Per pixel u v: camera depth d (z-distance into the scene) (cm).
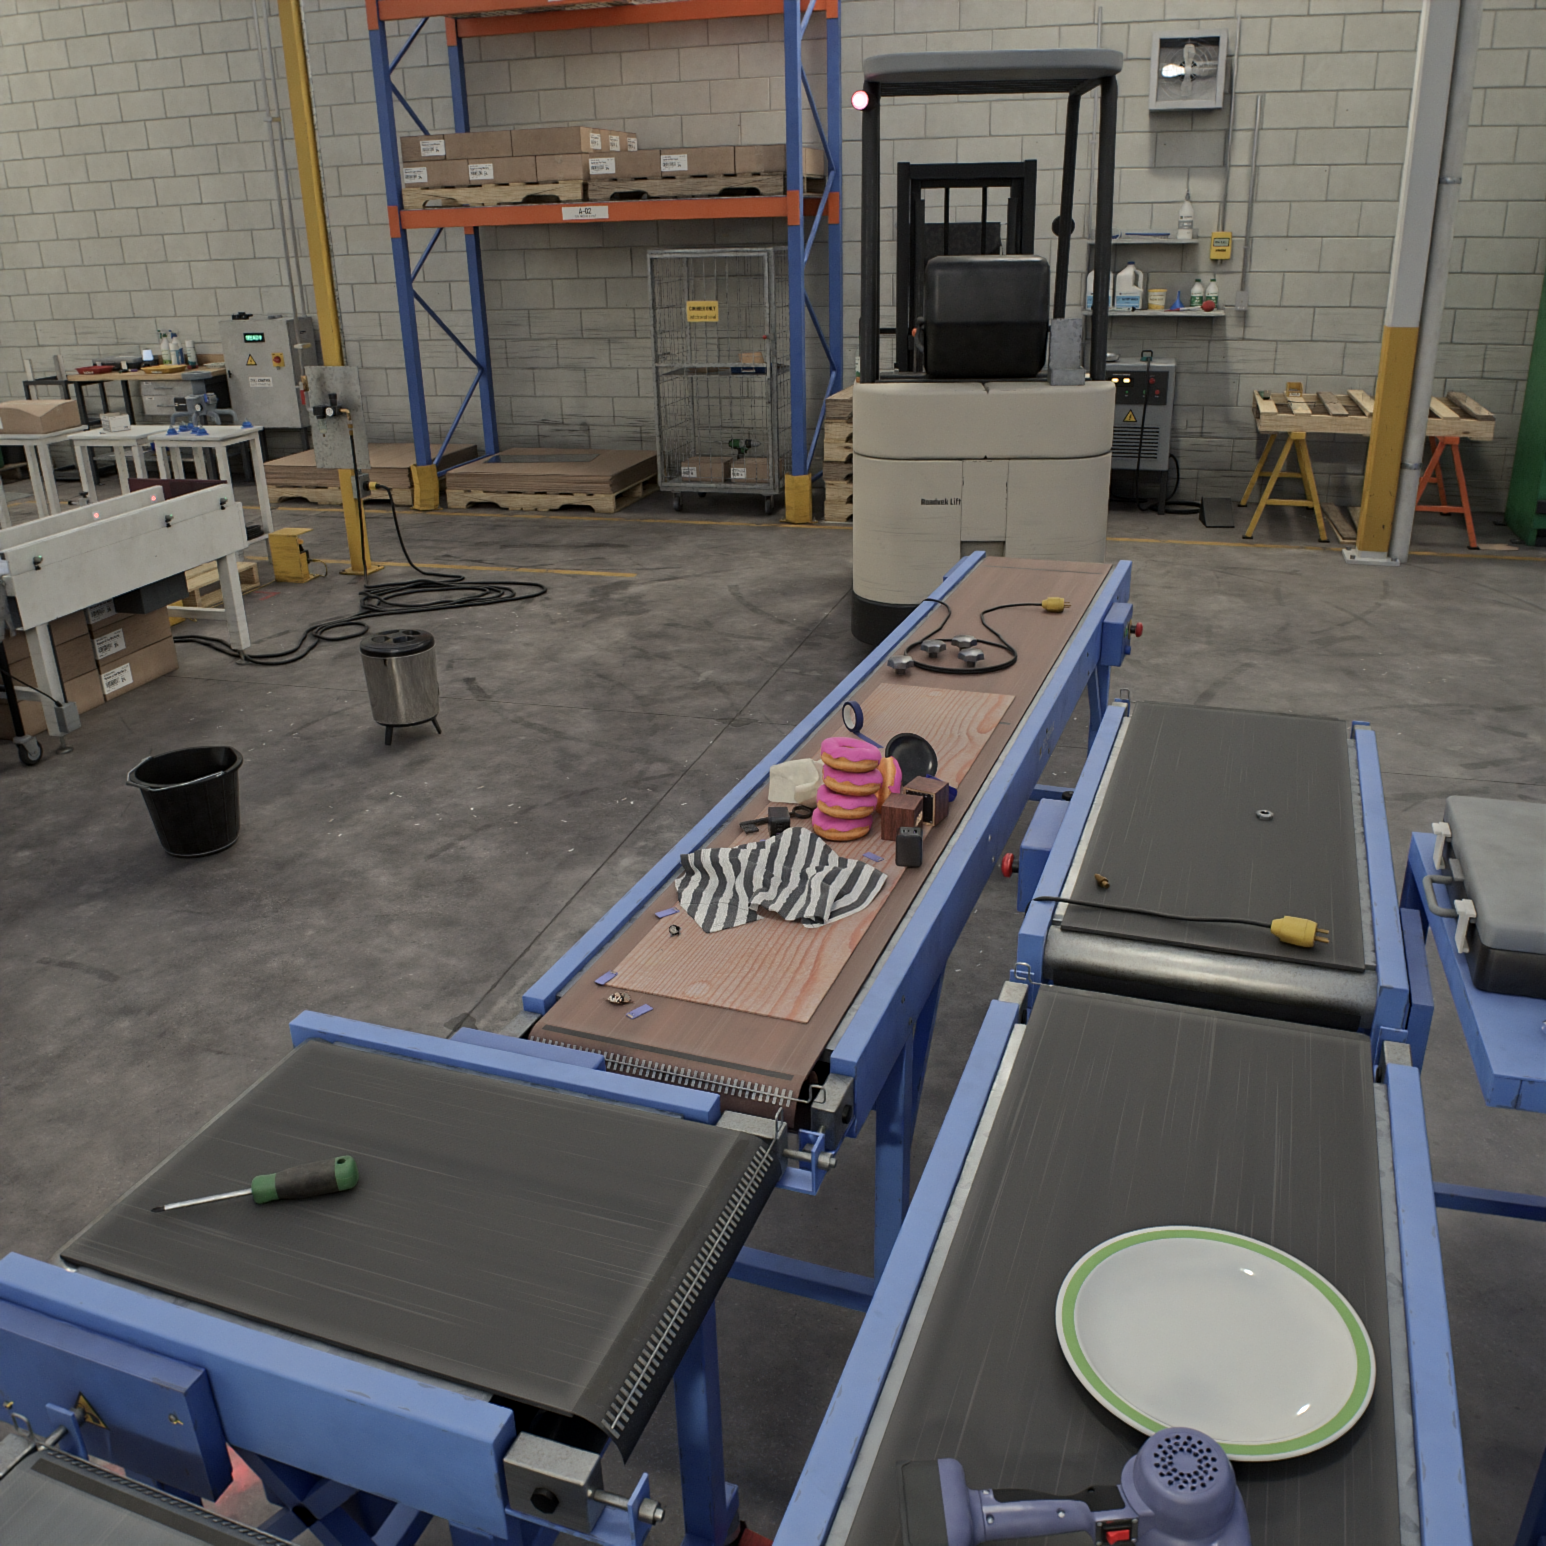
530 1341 117.6
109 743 508.4
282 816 440.8
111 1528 104.7
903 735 250.0
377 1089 152.9
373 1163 140.7
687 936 197.8
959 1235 130.2
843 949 193.2
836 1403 111.3
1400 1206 131.2
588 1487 106.4
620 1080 152.9
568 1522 108.1
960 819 234.2
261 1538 104.6
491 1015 327.1
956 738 269.2
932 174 633.7
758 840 227.6
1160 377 807.8
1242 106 785.9
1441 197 648.7
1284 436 848.6
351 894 388.0
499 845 416.4
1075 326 523.0
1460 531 784.0
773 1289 240.8
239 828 423.9
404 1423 110.4
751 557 758.4
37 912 381.6
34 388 1042.7
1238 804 222.4
